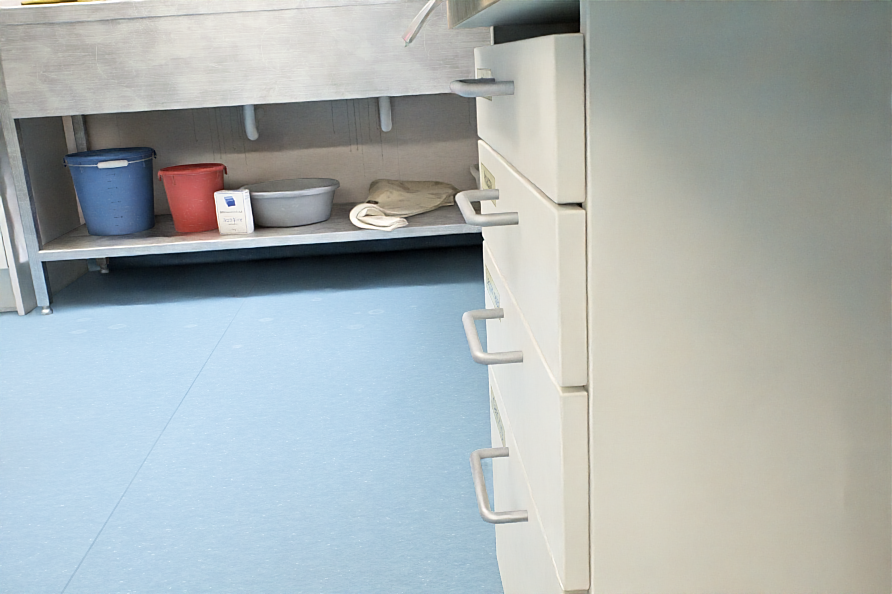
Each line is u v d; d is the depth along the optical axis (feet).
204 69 7.986
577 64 1.486
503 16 2.182
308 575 3.941
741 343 1.638
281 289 9.065
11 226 8.483
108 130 10.034
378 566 3.979
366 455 5.113
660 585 1.776
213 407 5.981
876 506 1.754
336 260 10.261
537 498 2.077
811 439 1.703
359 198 10.420
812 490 1.735
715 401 1.668
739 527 1.749
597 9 1.456
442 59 8.084
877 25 1.490
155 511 4.600
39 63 7.889
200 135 10.109
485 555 4.017
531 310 1.956
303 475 4.908
